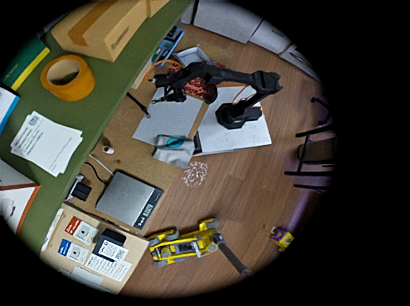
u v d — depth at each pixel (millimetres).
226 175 1509
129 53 356
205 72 494
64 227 696
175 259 1248
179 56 870
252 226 1419
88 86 317
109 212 688
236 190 1484
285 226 1418
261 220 1430
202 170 1514
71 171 303
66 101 330
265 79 548
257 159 1545
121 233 699
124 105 817
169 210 1438
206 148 943
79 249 674
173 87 589
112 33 288
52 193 293
